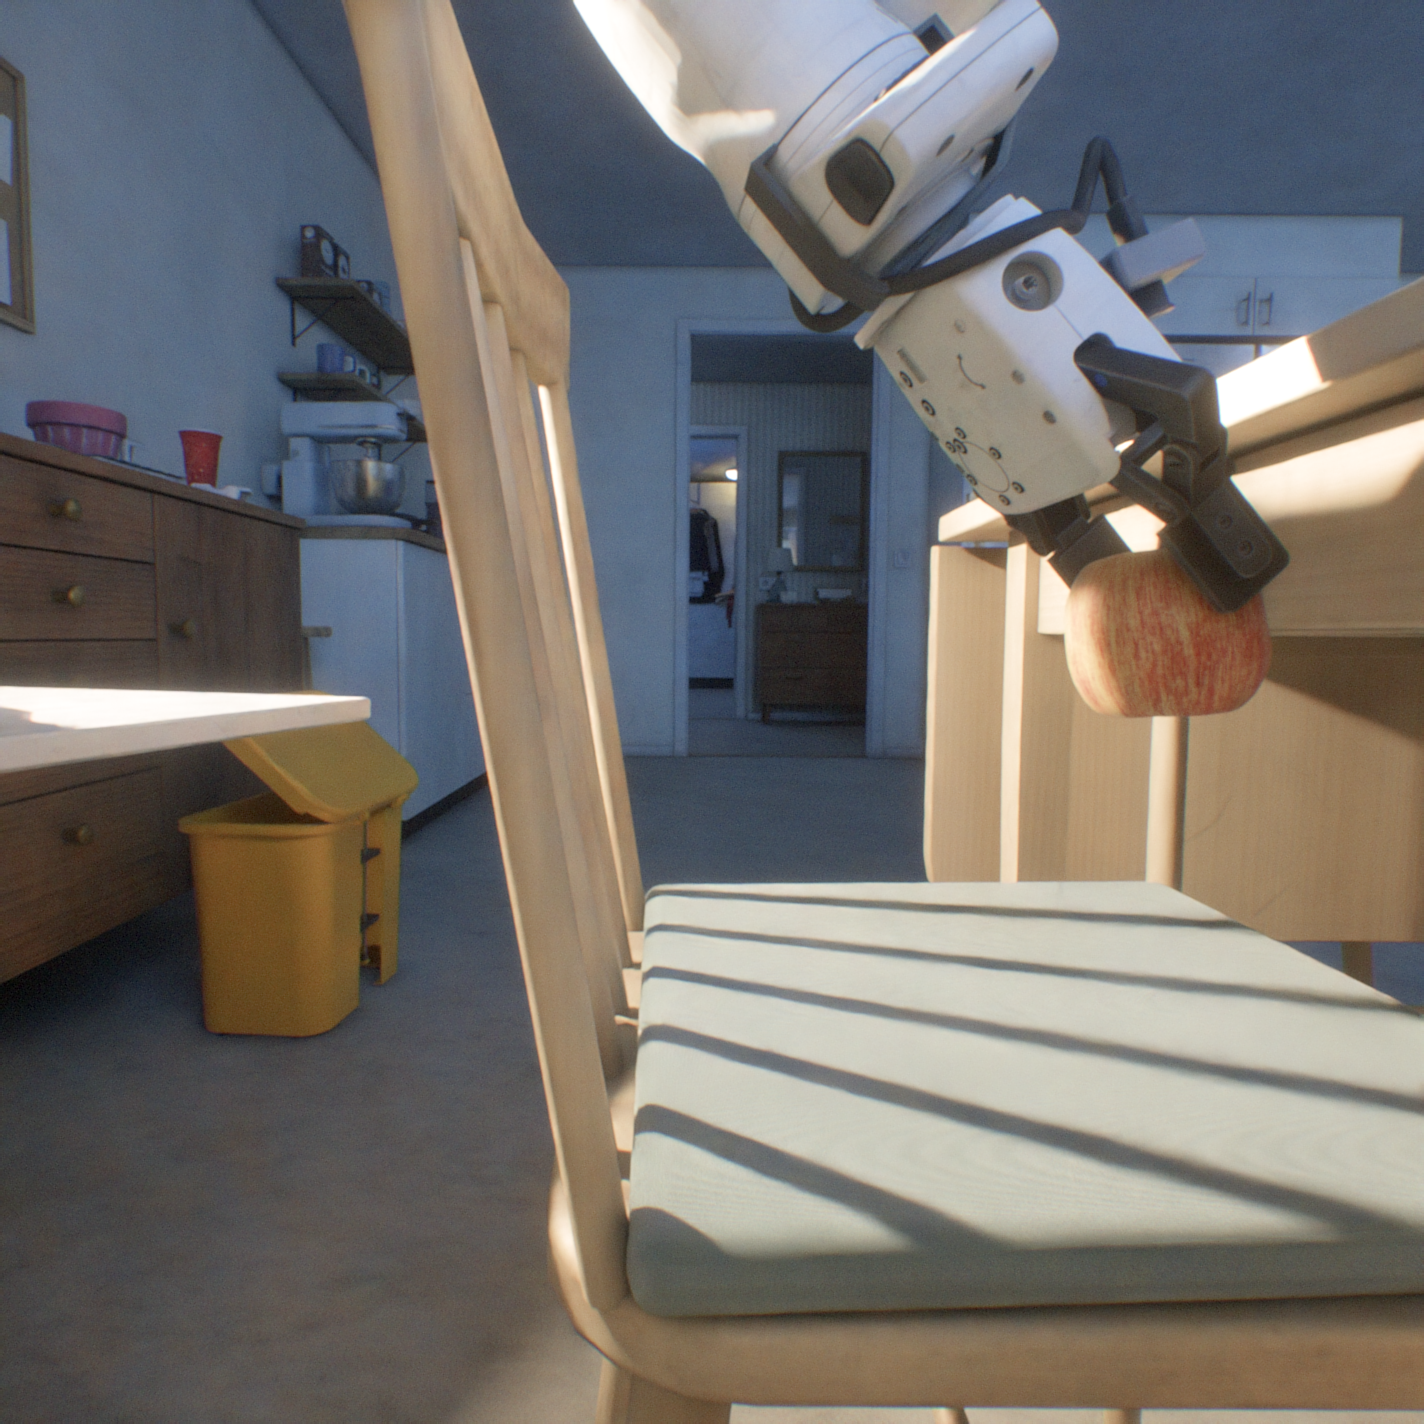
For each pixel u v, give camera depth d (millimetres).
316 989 1370
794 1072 346
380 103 222
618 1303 264
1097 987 432
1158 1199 269
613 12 326
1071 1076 344
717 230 3996
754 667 6528
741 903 562
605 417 4445
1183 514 313
